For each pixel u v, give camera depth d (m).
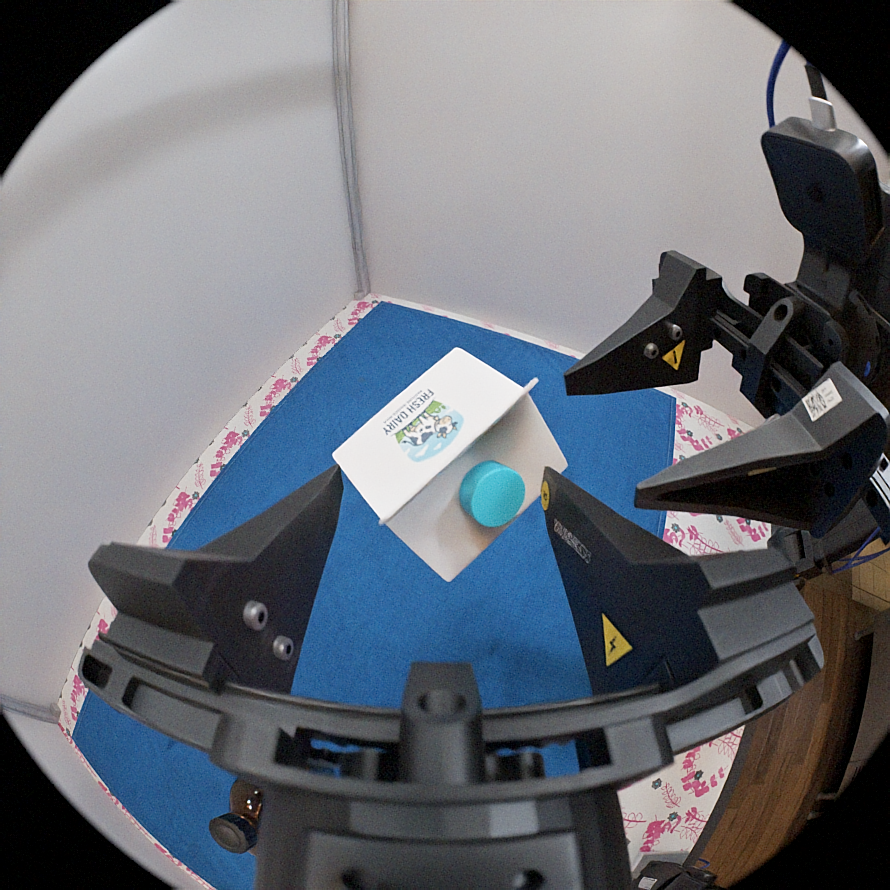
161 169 0.260
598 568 0.086
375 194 0.594
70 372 0.265
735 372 0.536
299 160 0.454
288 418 0.576
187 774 0.242
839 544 0.234
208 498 0.484
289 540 0.087
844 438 0.061
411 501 0.110
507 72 0.337
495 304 0.689
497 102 0.385
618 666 0.074
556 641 0.387
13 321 0.161
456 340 0.692
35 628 0.221
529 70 0.324
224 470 0.514
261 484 0.503
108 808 0.132
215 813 0.215
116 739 0.235
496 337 0.700
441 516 0.116
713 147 0.295
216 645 0.054
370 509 0.486
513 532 0.470
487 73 0.348
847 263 0.066
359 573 0.434
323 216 0.576
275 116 0.358
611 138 0.365
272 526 0.084
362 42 0.336
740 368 0.133
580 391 0.142
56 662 0.249
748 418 0.582
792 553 0.294
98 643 0.050
